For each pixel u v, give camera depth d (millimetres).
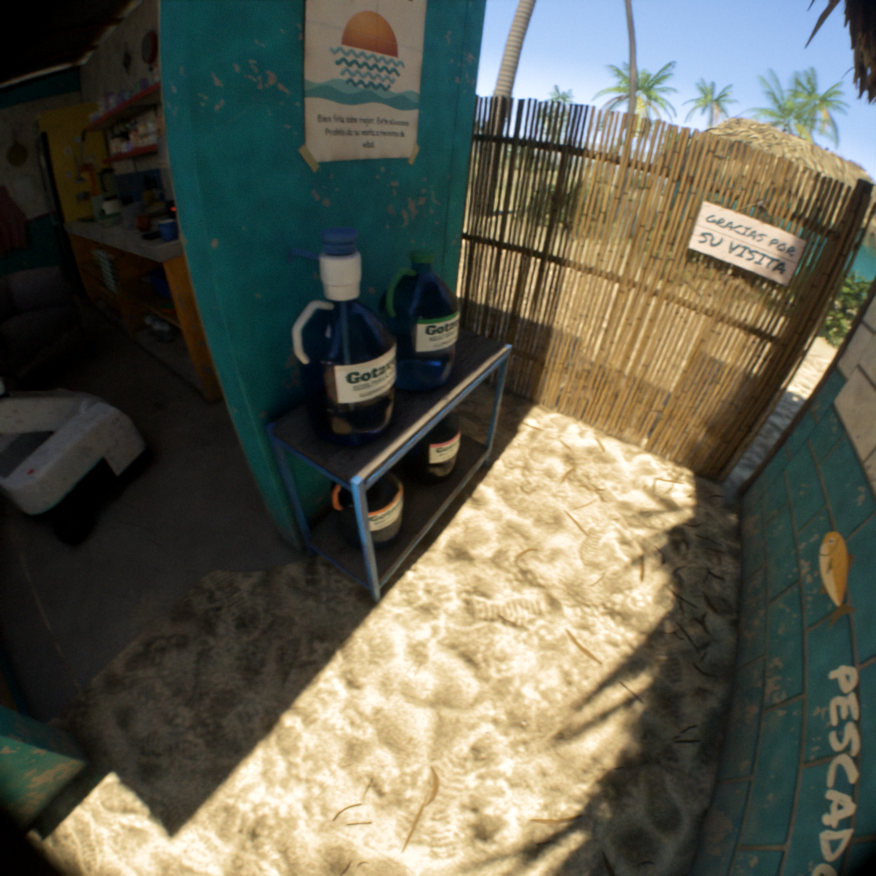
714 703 945
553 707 959
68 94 1934
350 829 654
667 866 573
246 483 1483
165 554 1166
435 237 1222
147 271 2147
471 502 1545
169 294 1795
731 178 1095
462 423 1932
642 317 1578
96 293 2644
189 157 490
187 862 474
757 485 1536
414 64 765
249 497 1430
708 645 1110
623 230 1427
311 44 529
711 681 1009
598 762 830
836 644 635
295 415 927
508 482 1651
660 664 1066
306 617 1097
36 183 2141
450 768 812
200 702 824
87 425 1106
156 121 1456
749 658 978
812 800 407
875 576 609
